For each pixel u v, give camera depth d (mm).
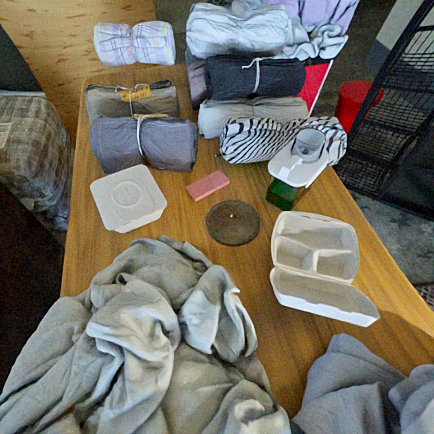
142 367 445
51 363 488
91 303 583
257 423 392
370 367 475
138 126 801
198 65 951
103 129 792
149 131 784
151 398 419
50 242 1167
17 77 1986
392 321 584
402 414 405
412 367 541
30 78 1998
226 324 506
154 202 691
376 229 1614
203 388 437
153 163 837
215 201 781
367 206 1711
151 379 426
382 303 605
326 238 699
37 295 1002
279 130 784
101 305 519
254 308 606
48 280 1094
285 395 514
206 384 452
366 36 2941
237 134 781
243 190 802
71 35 1480
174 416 421
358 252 632
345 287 587
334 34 1450
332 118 806
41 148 1111
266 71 838
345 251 639
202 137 940
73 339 501
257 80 858
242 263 668
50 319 561
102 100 884
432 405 400
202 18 886
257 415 410
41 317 1003
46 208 1183
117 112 901
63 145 1291
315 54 1465
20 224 979
